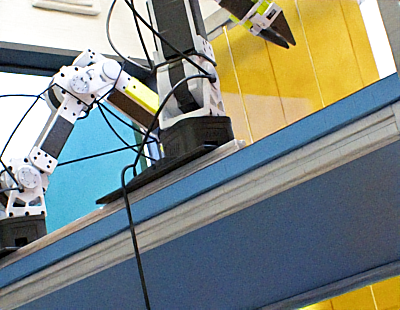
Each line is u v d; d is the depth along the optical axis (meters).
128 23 4.207
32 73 3.999
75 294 1.795
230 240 1.613
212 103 1.424
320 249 1.898
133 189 1.363
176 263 1.709
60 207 4.716
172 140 1.399
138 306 2.104
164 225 1.328
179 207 1.298
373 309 3.664
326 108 1.118
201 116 1.384
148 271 1.726
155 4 1.496
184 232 1.320
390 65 3.082
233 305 2.429
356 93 1.089
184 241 1.541
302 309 3.920
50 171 1.760
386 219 1.743
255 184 1.213
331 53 3.865
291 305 2.515
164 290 1.968
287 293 2.433
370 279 2.344
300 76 3.979
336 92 3.839
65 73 1.861
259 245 1.714
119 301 1.983
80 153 4.599
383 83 1.063
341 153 1.112
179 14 1.477
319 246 1.862
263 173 1.195
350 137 1.113
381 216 1.704
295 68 4.000
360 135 1.103
